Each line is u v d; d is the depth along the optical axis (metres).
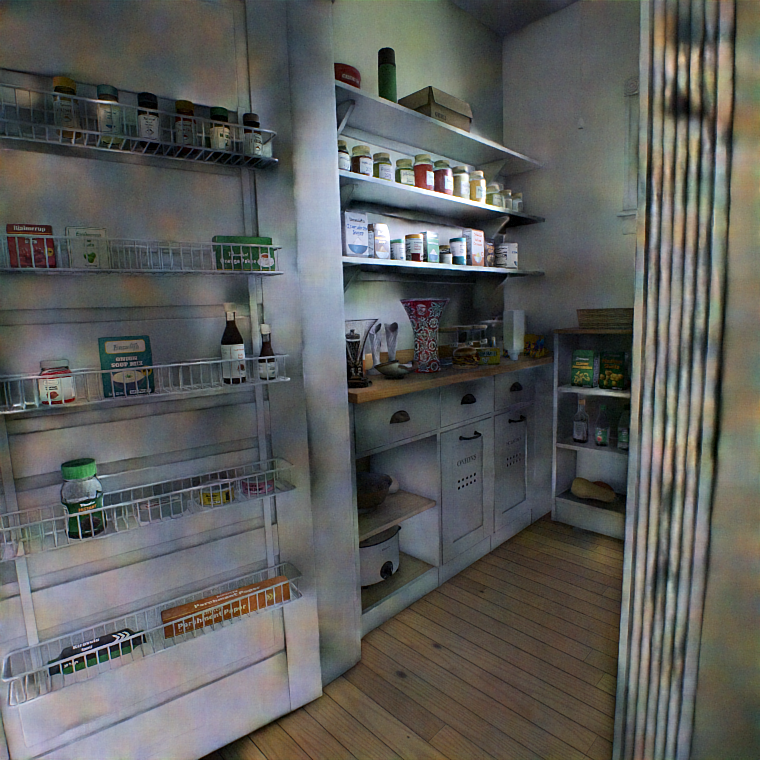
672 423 0.681
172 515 1.051
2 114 0.823
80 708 1.068
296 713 1.390
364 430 1.643
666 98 0.638
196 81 1.091
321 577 1.450
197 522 1.185
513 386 2.309
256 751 1.267
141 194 1.049
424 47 2.329
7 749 0.989
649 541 0.721
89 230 0.944
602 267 2.546
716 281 0.623
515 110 2.786
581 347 2.650
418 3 2.278
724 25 0.582
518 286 2.909
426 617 1.819
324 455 1.426
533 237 2.803
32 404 0.961
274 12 1.171
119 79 1.004
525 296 2.884
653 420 0.703
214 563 1.213
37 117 0.927
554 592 1.947
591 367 2.421
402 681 1.502
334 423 1.444
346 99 1.753
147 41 1.026
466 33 2.551
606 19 2.379
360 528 1.747
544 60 2.629
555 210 2.691
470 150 2.370
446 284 2.578
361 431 1.634
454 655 1.610
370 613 1.741
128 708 1.133
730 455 0.651
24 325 0.952
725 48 0.584
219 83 1.120
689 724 0.707
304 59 1.278
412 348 2.421
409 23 2.245
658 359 0.684
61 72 0.945
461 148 2.336
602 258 2.541
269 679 1.332
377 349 2.026
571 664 1.544
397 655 1.620
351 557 1.540
